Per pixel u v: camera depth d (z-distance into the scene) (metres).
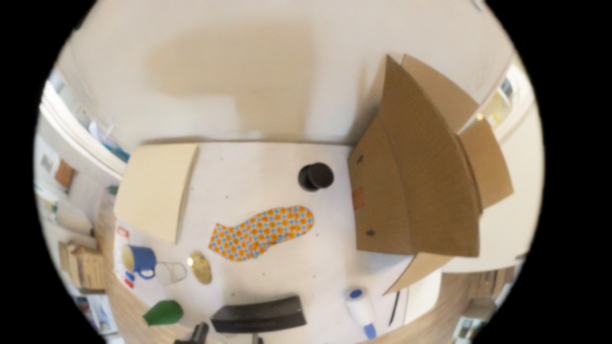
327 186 0.341
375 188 0.246
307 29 0.166
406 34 0.128
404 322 0.151
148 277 0.176
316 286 0.255
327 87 0.272
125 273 0.176
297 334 0.187
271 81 0.265
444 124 0.071
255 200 0.351
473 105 0.136
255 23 0.155
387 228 0.192
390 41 0.153
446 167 0.075
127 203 0.284
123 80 0.172
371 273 0.259
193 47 0.175
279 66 0.234
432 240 0.087
